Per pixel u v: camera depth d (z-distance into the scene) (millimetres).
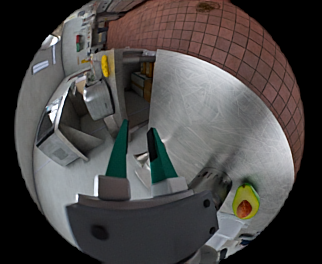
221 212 166
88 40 1779
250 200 60
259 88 369
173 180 53
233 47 357
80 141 520
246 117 76
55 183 297
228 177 124
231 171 120
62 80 1945
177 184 52
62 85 1565
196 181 146
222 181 119
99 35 1913
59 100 421
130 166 645
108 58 313
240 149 96
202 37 511
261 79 307
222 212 163
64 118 410
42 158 333
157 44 965
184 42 694
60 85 1593
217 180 123
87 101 422
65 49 1110
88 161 581
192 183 149
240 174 103
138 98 1230
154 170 68
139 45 1225
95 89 438
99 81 503
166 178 54
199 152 174
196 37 555
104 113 569
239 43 275
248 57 301
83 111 847
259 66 255
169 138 242
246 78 442
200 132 152
